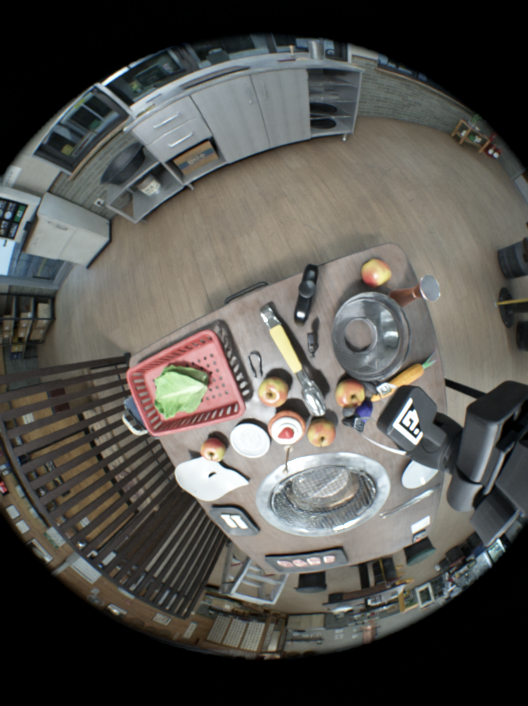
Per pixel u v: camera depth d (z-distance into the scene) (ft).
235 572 4.769
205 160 3.138
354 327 1.205
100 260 4.507
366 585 2.212
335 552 1.327
